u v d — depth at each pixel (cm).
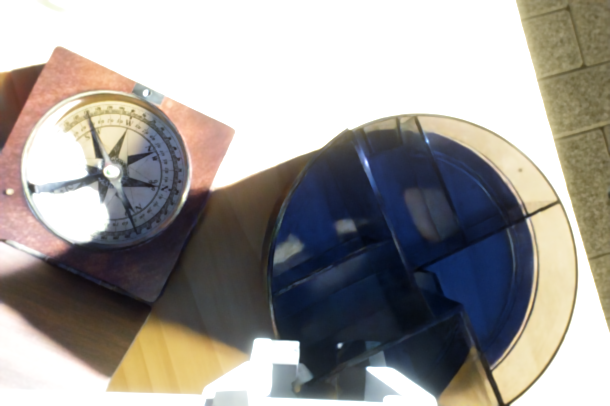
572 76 110.3
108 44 30.1
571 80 110.2
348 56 31.1
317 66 31.0
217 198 30.3
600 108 110.6
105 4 30.1
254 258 30.4
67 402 15.3
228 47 30.6
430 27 31.6
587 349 31.8
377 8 31.3
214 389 17.3
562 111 109.9
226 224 30.3
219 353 30.1
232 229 30.3
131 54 30.2
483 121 31.7
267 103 30.7
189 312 30.0
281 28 30.9
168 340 29.9
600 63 111.2
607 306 109.5
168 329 29.9
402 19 31.4
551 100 109.8
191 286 30.1
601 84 110.7
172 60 30.3
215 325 30.1
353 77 31.1
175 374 29.9
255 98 30.6
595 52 110.8
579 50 110.7
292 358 19.3
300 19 31.0
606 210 110.1
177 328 30.0
